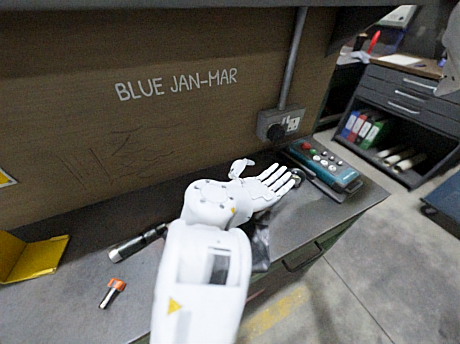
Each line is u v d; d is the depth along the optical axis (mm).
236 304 180
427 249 1286
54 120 335
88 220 451
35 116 320
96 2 164
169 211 472
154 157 481
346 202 500
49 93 309
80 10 266
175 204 488
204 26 346
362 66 1875
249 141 604
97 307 327
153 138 445
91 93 334
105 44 301
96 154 409
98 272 368
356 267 1195
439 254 1262
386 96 1585
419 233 1372
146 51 331
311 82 559
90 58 304
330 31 474
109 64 319
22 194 393
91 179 441
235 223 302
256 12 370
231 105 484
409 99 1454
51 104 319
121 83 344
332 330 969
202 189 257
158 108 405
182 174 564
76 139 371
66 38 277
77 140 373
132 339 297
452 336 958
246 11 361
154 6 182
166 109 414
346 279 1144
